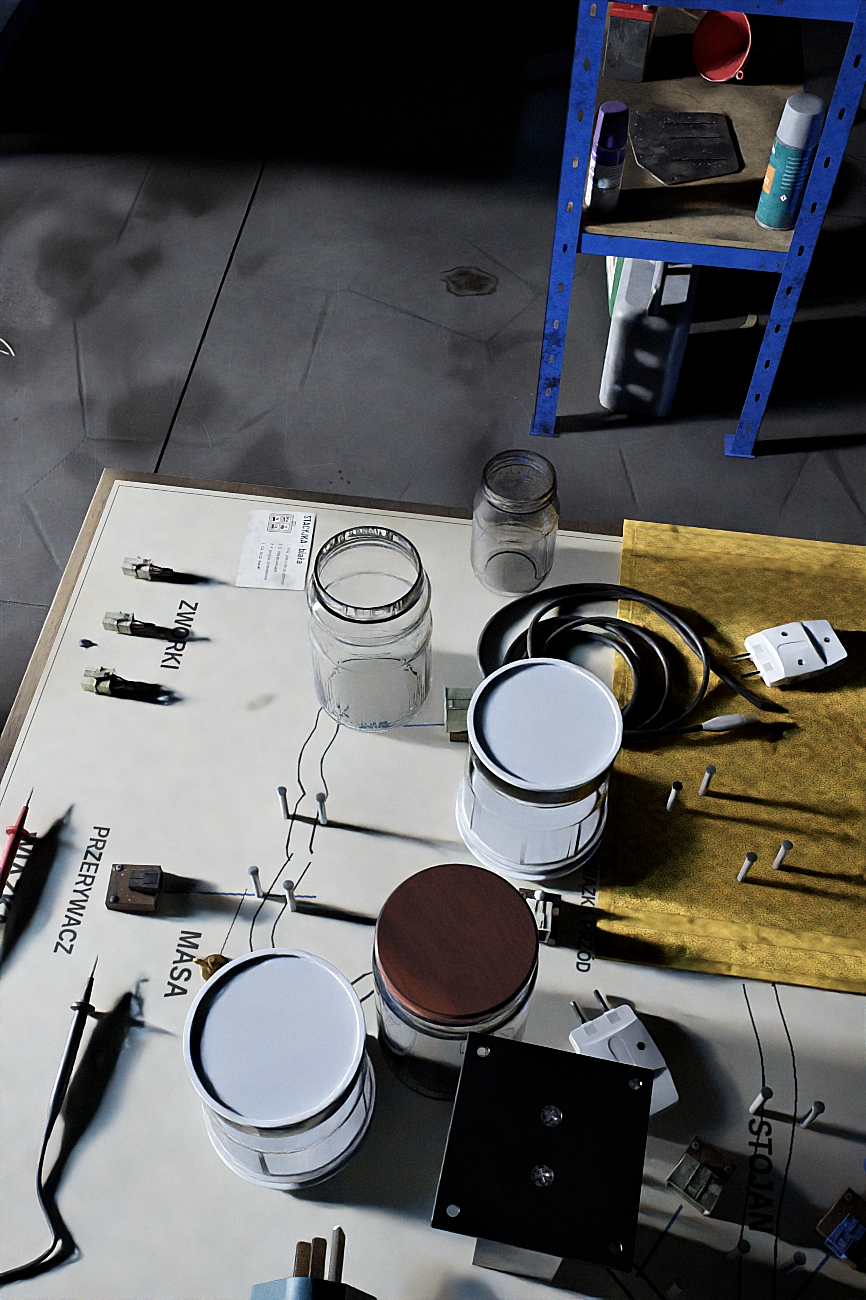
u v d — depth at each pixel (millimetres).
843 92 1757
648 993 926
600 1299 811
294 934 948
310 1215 837
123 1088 882
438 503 2256
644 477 2298
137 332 2498
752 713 1049
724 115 2164
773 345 2121
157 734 1044
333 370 2445
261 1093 746
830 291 2597
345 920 954
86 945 940
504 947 759
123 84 2983
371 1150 861
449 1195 645
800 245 1961
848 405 2410
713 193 2041
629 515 2246
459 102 2960
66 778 1020
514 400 2405
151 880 945
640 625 1109
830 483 2296
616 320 2224
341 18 3160
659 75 2230
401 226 2697
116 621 1090
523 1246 632
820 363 2475
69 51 3059
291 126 2897
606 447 2339
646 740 1038
